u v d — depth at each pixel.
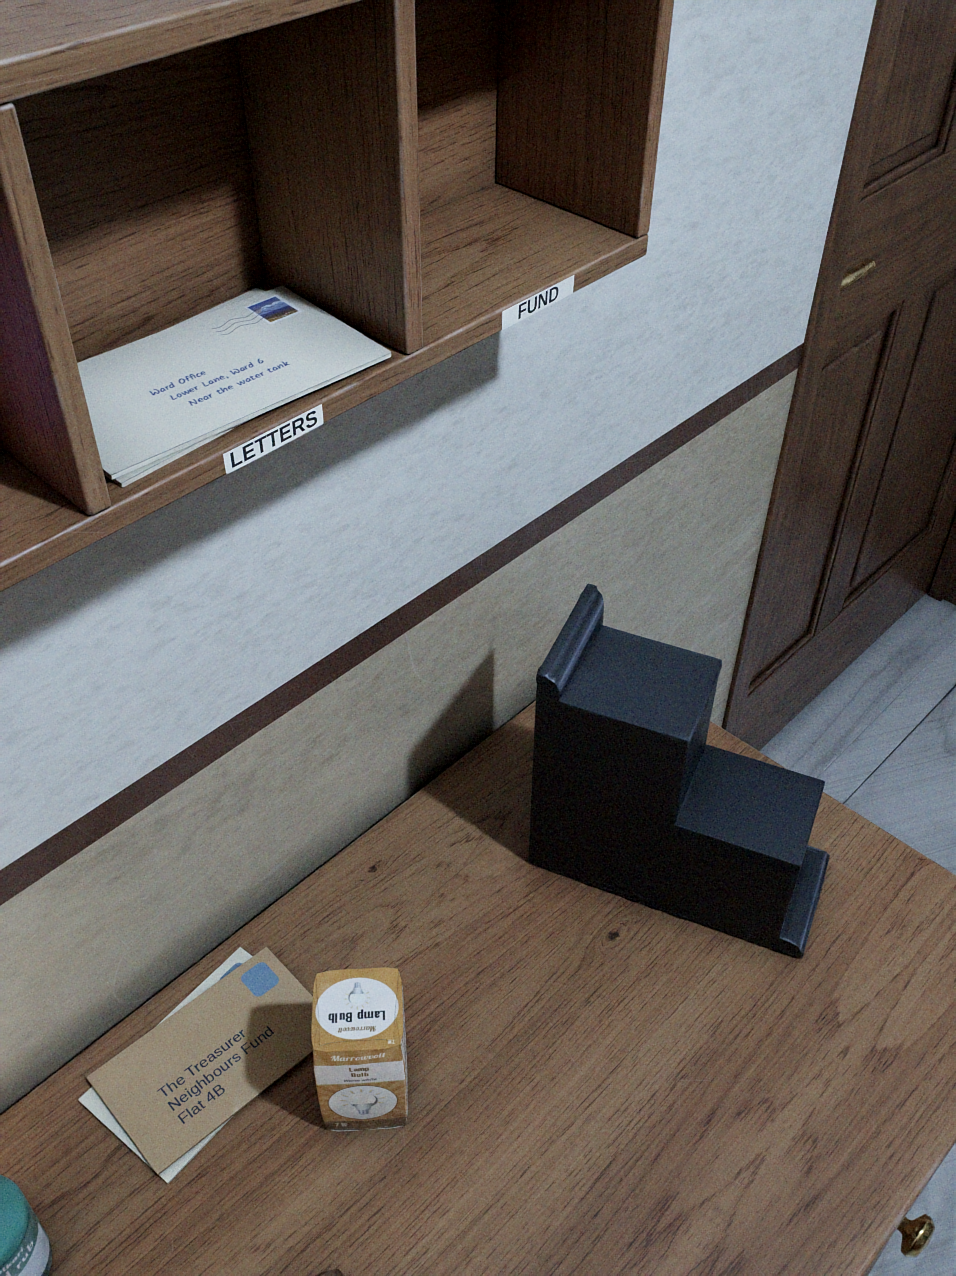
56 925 0.837
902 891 1.014
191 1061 0.894
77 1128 0.863
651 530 1.212
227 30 0.461
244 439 0.571
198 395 0.588
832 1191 0.834
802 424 1.345
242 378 0.599
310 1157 0.849
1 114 0.414
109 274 0.611
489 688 1.125
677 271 1.015
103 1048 0.907
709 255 1.040
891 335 1.717
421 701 1.048
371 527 0.879
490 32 0.720
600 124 0.705
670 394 1.107
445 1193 0.831
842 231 1.188
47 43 0.418
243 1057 0.897
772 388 1.258
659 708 0.875
